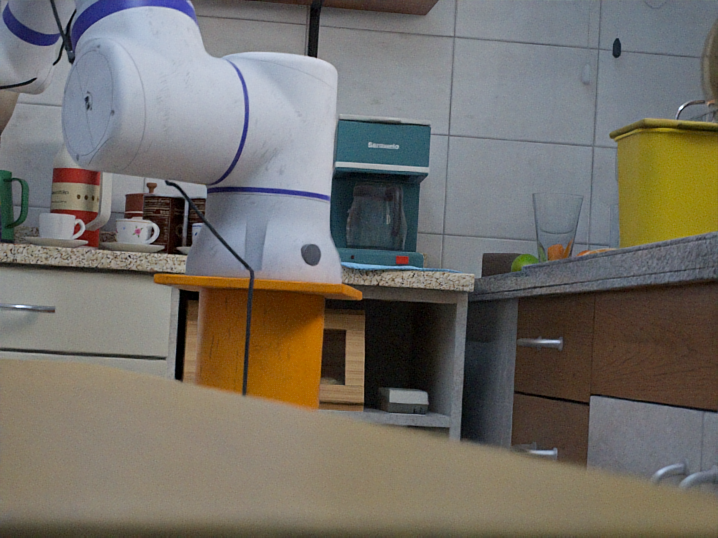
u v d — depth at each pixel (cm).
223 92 191.8
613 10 327.5
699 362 175.9
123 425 47.3
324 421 56.8
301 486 30.7
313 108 199.2
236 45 317.2
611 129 326.5
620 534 26.3
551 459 236.4
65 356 263.4
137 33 190.4
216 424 50.7
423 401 276.8
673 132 204.9
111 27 191.4
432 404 291.3
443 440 49.2
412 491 31.0
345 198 303.7
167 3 194.1
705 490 171.5
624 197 212.7
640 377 196.5
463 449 45.3
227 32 317.0
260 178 196.8
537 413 246.6
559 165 324.8
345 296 201.1
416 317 314.9
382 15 321.2
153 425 48.2
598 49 326.8
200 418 53.9
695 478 167.9
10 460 32.7
